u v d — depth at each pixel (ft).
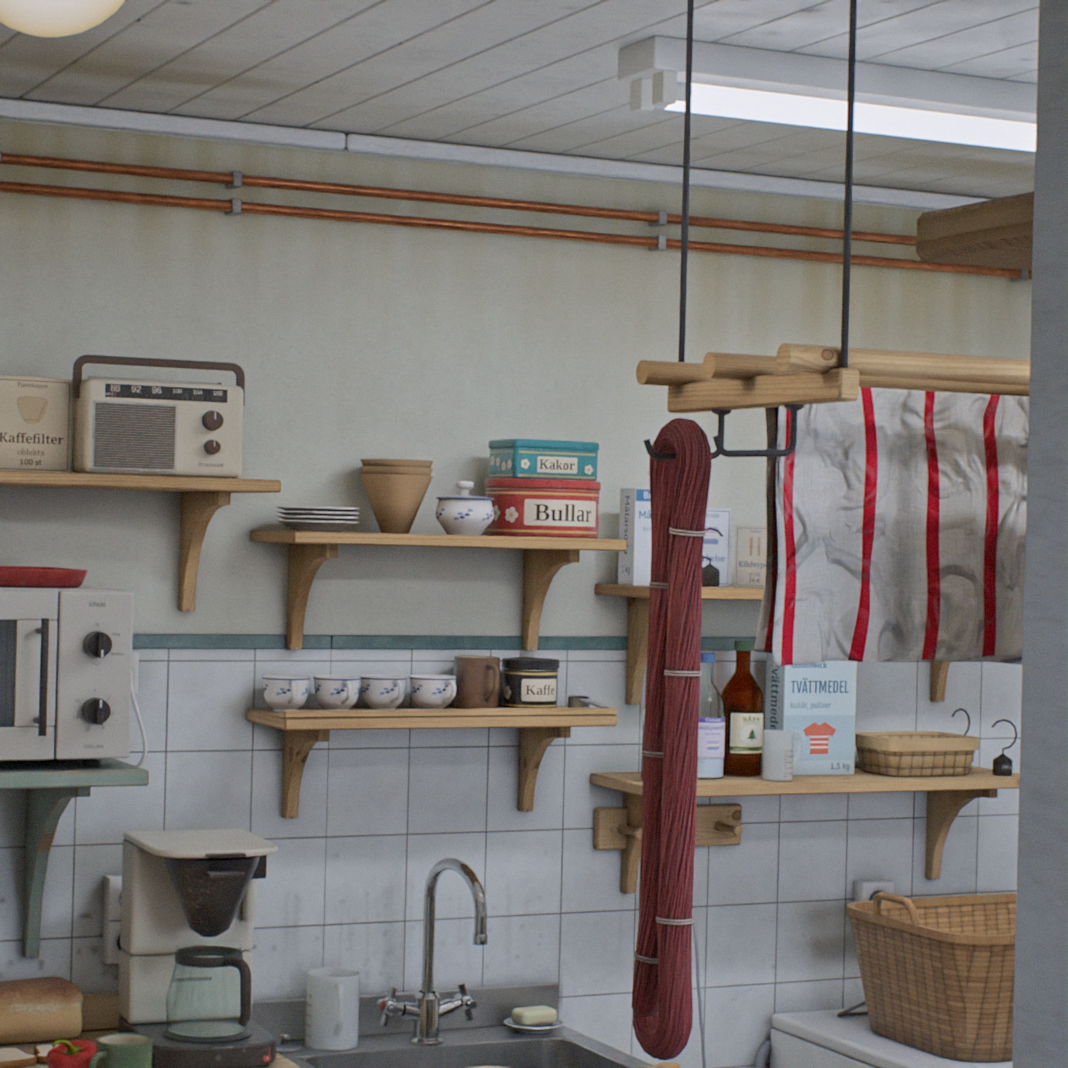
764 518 14.576
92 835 12.810
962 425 9.183
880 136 13.048
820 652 8.965
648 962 8.520
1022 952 2.472
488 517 13.064
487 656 13.654
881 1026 13.886
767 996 14.619
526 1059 13.414
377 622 13.499
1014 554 9.348
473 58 11.197
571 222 13.996
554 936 13.995
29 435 12.271
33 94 12.427
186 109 12.757
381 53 11.142
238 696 13.152
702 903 14.418
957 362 8.066
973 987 13.181
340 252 13.382
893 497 9.160
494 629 13.810
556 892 13.998
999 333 15.309
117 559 12.853
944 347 15.129
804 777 14.127
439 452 13.651
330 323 13.361
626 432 14.165
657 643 8.524
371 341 13.467
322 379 13.344
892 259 14.811
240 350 13.137
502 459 13.400
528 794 13.820
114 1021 12.784
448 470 13.676
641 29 10.485
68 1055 11.309
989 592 9.325
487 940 12.642
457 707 13.478
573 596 14.026
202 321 13.043
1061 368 2.437
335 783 13.401
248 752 13.180
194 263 13.020
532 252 13.890
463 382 13.711
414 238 13.572
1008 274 15.185
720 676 14.455
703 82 10.869
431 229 13.616
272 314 13.214
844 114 11.033
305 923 13.333
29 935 12.581
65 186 12.610
